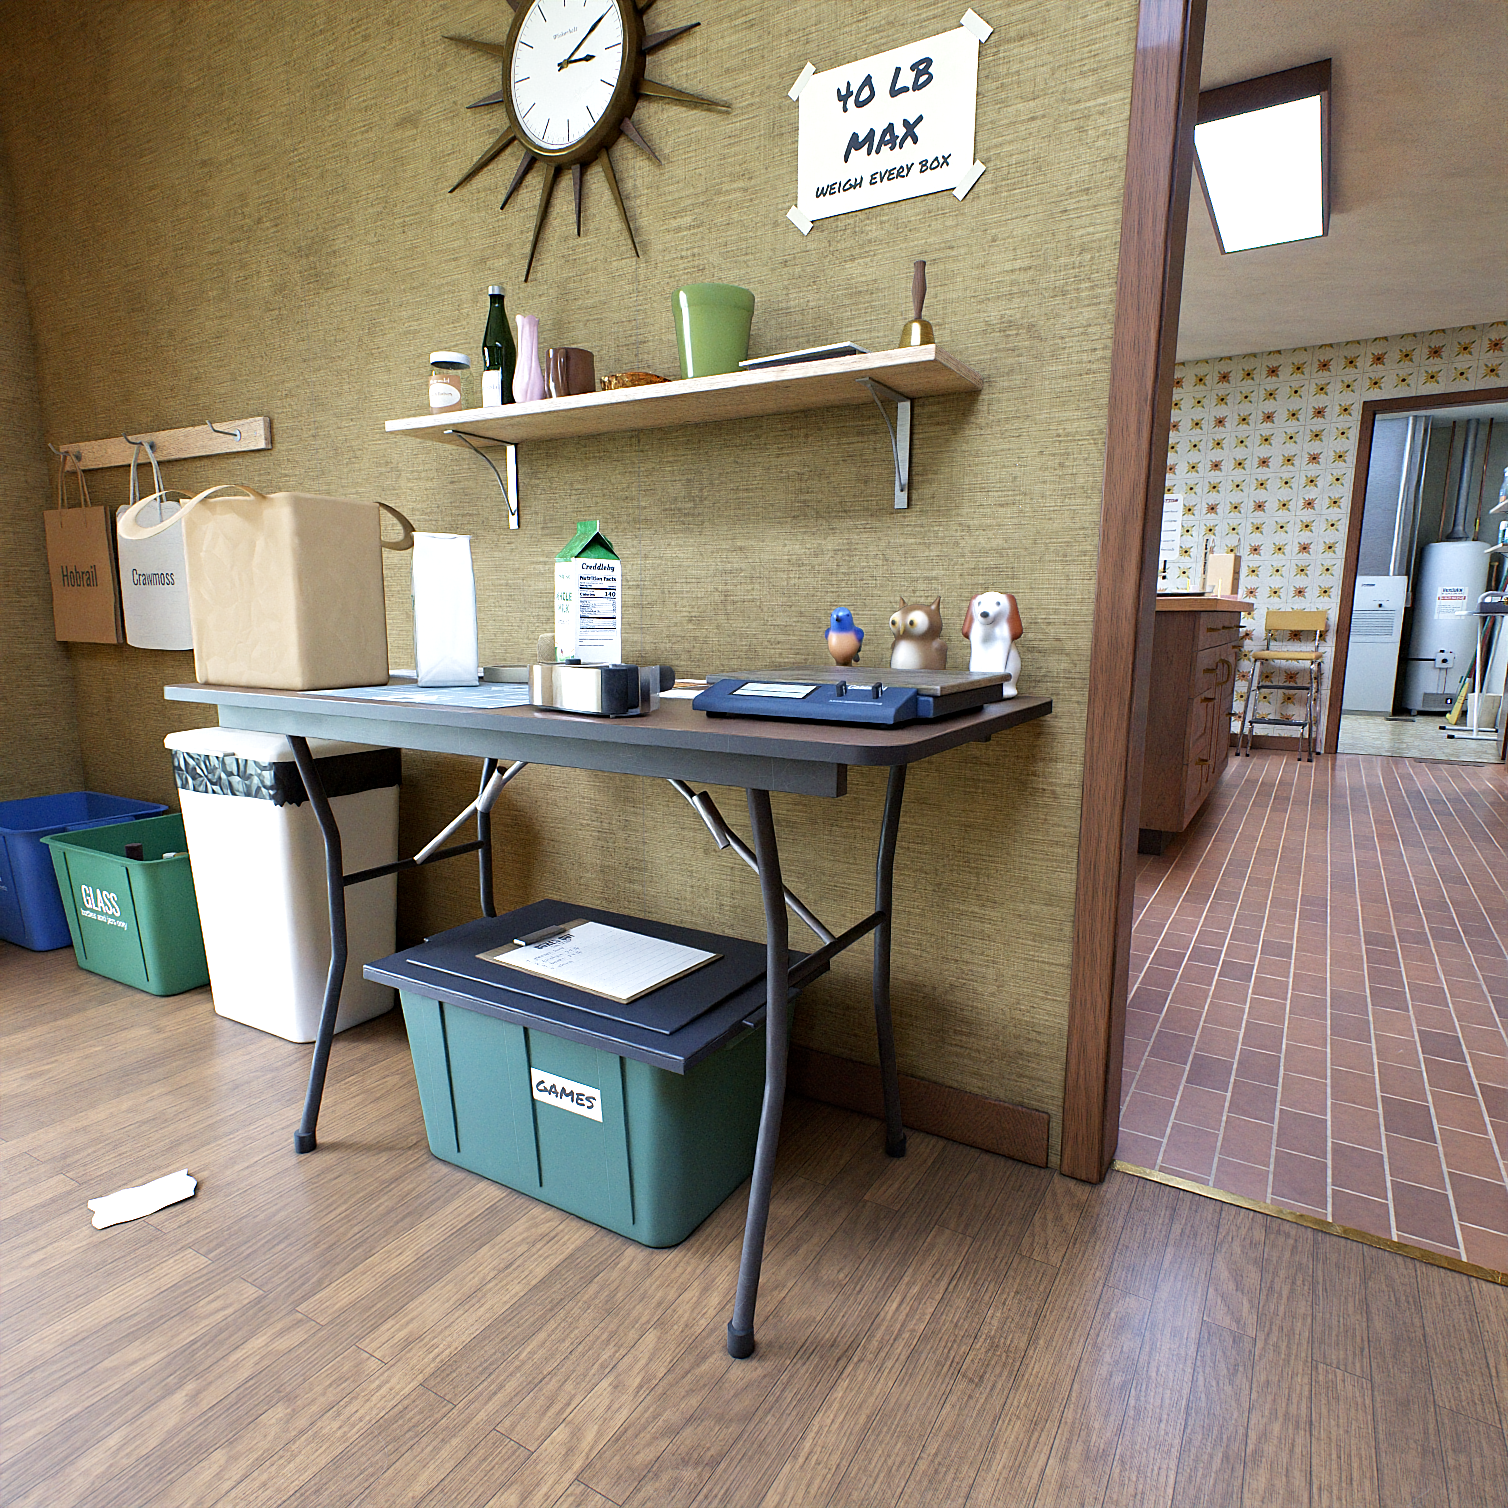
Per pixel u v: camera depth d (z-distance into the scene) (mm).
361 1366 1107
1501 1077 1821
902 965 1588
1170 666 3304
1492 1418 1058
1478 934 2627
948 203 1387
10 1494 959
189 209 2278
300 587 1368
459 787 2080
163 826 2494
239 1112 1656
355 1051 1880
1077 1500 949
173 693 1445
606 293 1710
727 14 1523
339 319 2071
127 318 2467
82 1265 1279
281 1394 1070
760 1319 1178
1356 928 2663
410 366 1983
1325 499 5837
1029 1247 1315
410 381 1989
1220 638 3903
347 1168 1490
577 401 1527
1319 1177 1489
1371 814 4179
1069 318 1324
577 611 1237
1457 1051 1925
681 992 1358
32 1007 2090
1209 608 3184
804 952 1537
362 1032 1964
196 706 2555
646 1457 990
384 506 1566
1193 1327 1176
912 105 1392
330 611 1413
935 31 1366
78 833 2329
